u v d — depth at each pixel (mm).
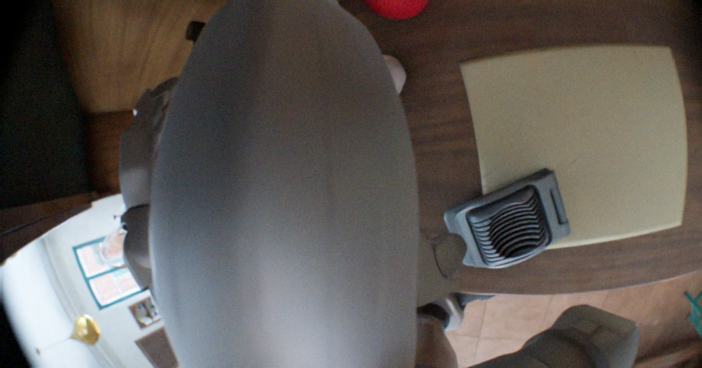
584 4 103
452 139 210
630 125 110
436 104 210
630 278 120
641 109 98
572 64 132
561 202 154
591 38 112
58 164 121
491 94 181
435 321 346
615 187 130
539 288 186
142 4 137
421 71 209
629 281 121
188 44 290
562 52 134
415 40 204
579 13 110
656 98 83
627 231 124
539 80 154
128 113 429
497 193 178
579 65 128
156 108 157
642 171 109
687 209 68
